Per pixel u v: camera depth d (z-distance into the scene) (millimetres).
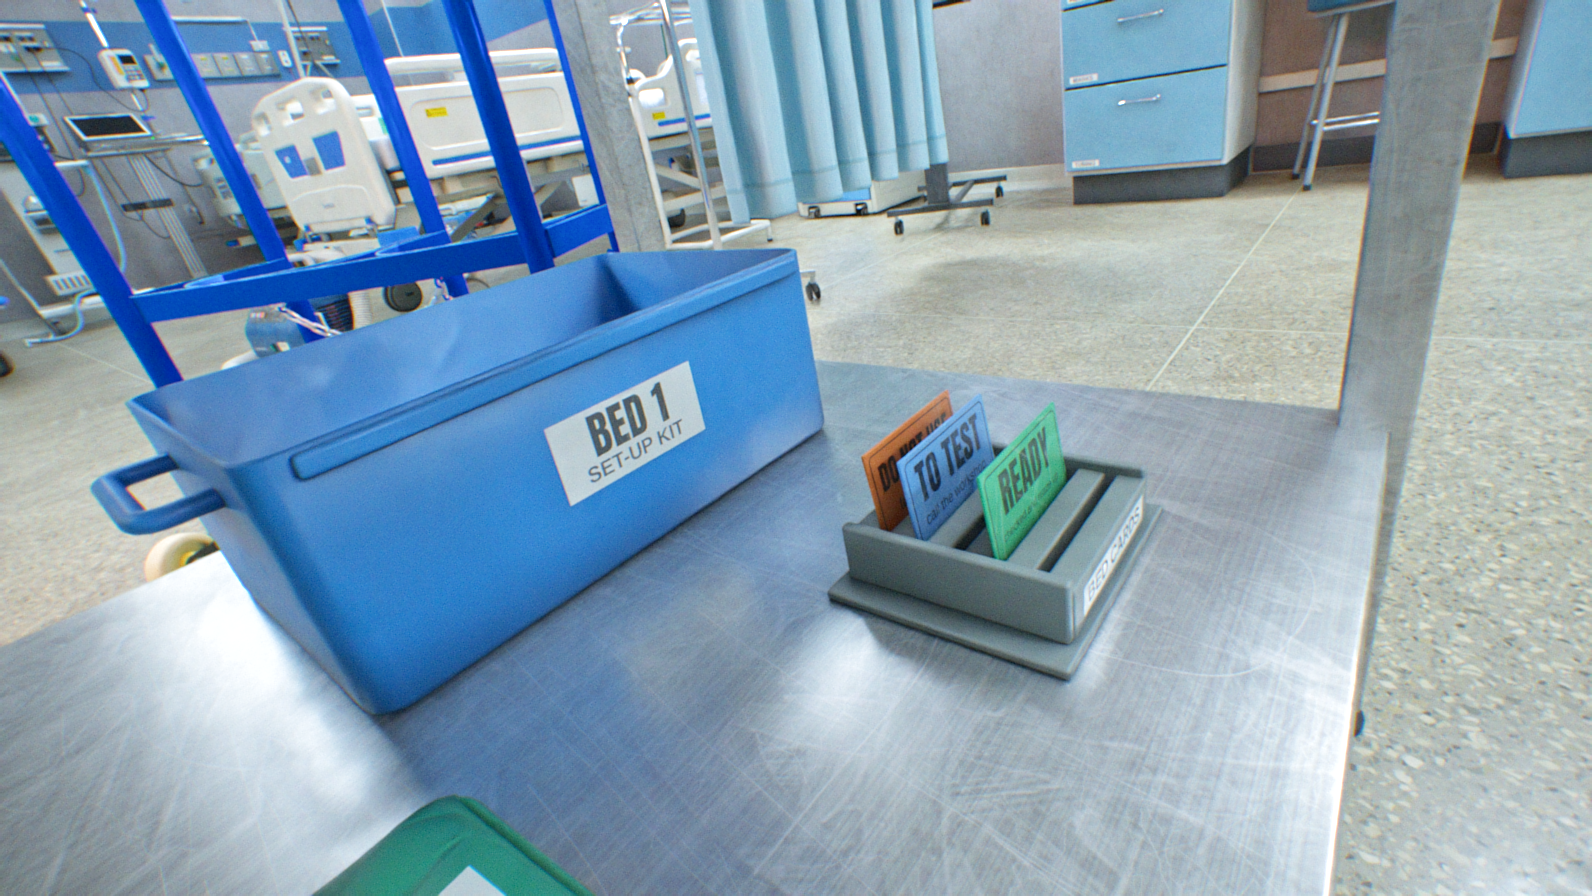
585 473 428
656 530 478
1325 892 222
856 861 256
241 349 3024
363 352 563
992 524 345
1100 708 299
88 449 1961
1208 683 301
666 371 465
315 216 2761
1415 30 374
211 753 365
